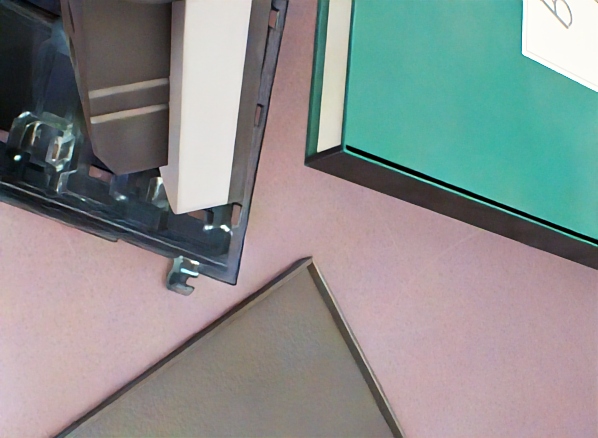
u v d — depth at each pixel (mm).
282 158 356
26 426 288
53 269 301
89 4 89
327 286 349
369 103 356
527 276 416
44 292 298
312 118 363
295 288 347
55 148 308
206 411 319
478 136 385
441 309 386
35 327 294
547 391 412
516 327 408
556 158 409
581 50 430
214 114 101
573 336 426
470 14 394
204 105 99
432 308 384
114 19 92
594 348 433
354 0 361
